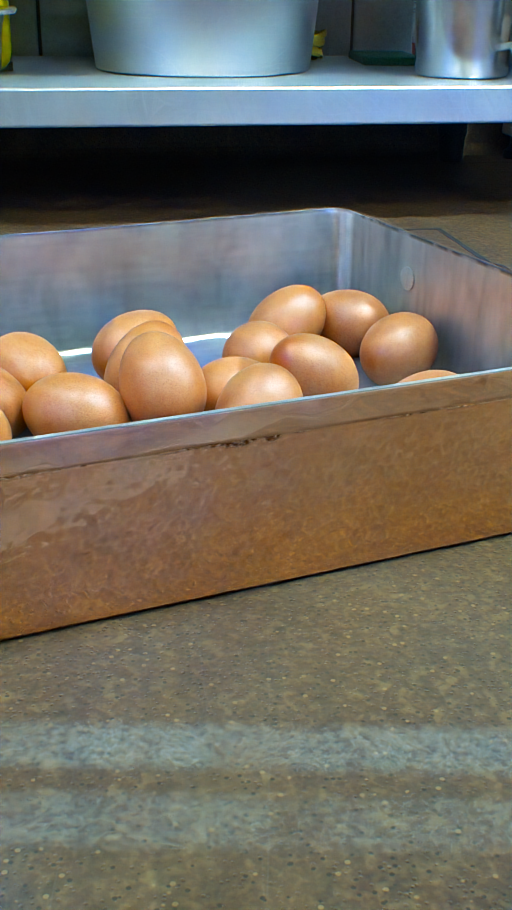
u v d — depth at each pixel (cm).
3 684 40.1
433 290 68.9
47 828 33.4
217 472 43.1
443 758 36.6
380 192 128.7
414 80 113.9
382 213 117.7
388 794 35.0
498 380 46.6
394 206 121.3
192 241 74.1
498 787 35.3
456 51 114.0
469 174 140.7
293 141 151.9
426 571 47.9
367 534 47.5
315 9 119.0
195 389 56.3
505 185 133.8
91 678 40.5
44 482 40.3
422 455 46.9
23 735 37.4
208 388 58.5
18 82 107.3
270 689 40.0
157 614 44.5
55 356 62.2
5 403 57.4
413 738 37.5
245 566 45.5
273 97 106.6
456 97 109.4
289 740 37.3
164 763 36.2
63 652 42.0
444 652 42.3
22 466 39.5
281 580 46.7
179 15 110.5
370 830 33.5
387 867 32.1
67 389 55.8
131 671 40.9
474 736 37.6
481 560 48.9
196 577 44.8
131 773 35.7
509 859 32.5
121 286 73.2
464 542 50.2
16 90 102.6
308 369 60.6
